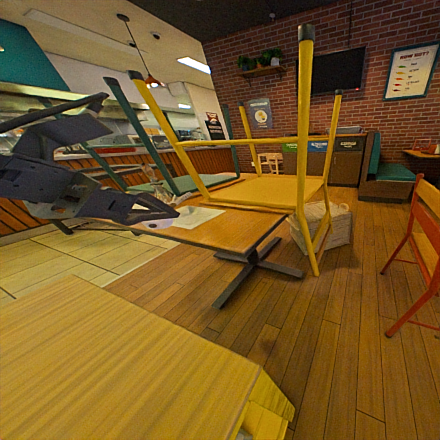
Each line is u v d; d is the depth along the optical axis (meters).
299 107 0.305
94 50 2.812
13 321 0.251
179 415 0.159
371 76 2.261
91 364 0.198
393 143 2.629
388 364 0.605
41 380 0.186
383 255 1.163
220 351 0.206
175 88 4.460
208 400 0.168
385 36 2.013
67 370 0.194
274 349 0.660
